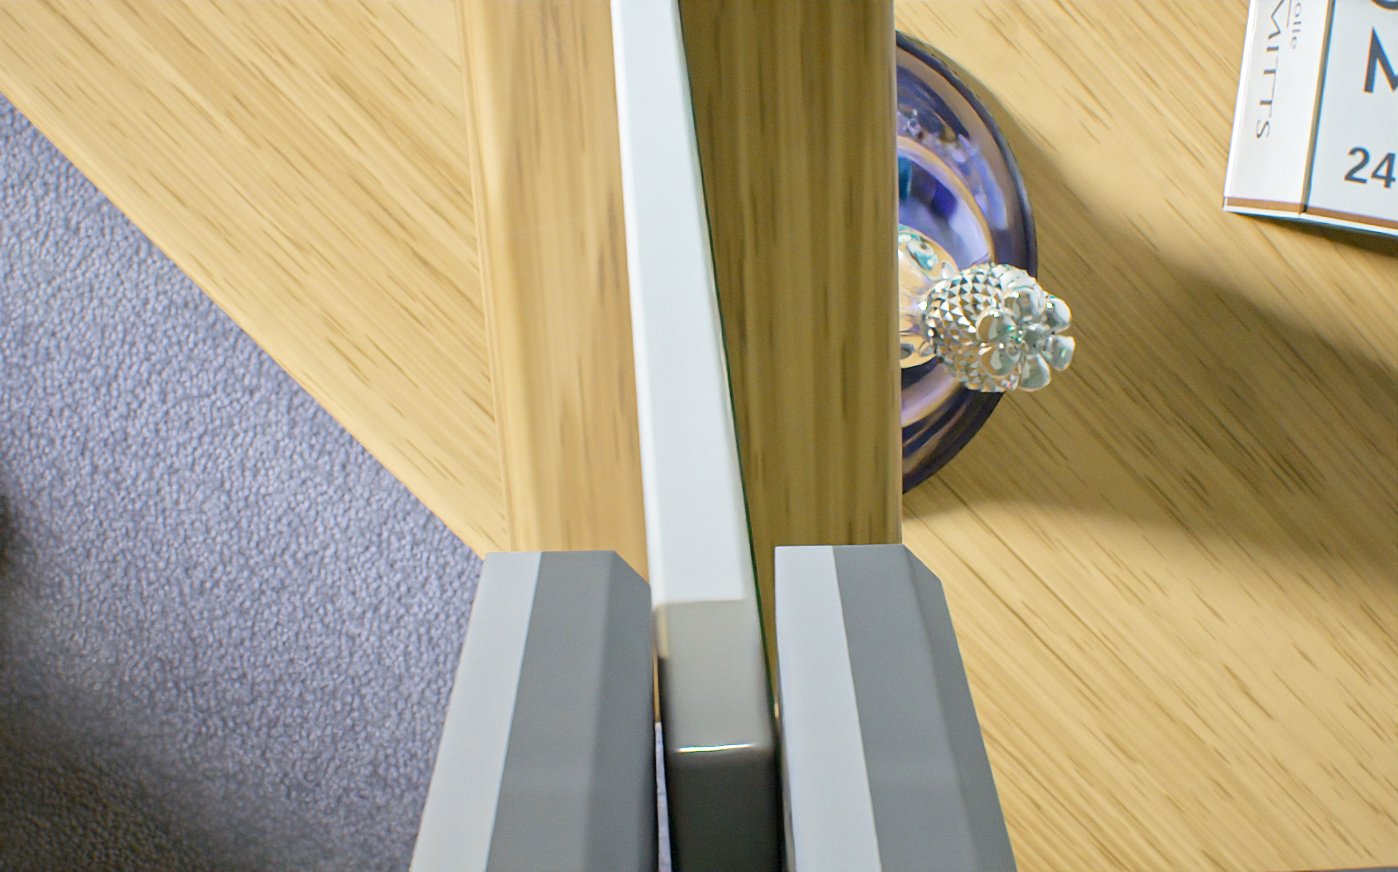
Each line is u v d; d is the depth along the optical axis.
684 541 0.149
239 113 0.466
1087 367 0.496
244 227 0.468
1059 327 0.315
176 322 1.253
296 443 1.269
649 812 0.125
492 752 0.113
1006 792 0.504
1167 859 0.511
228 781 1.284
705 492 0.154
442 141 0.472
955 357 0.329
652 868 0.129
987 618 0.499
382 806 1.297
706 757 0.132
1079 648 0.502
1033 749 0.503
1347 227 0.481
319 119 0.468
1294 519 0.506
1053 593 0.500
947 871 0.100
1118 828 0.508
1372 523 0.509
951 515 0.495
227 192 0.467
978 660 0.499
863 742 0.113
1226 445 0.502
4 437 1.246
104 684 1.268
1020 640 0.500
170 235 0.467
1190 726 0.508
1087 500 0.499
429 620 1.290
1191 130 0.493
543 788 0.109
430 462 0.479
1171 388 0.499
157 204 0.465
